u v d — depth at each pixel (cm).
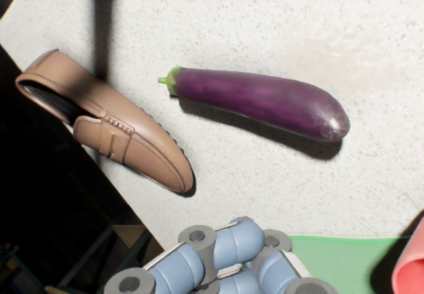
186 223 73.0
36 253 670.5
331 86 37.4
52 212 461.7
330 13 33.2
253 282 17.5
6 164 445.2
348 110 38.0
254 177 52.7
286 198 51.6
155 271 14.6
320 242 52.4
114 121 53.8
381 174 40.5
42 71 56.4
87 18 51.9
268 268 16.2
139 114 54.9
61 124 298.9
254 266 17.3
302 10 34.4
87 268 535.0
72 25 54.7
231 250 16.2
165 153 55.2
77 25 54.1
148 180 70.9
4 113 351.0
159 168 56.5
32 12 58.3
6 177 479.1
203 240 16.0
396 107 35.1
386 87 34.4
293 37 36.4
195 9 40.9
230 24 39.5
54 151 340.7
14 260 708.1
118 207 338.8
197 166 58.9
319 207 49.0
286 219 54.5
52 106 60.8
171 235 80.2
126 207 322.0
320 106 34.4
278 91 36.7
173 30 44.4
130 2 45.6
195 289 17.0
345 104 37.7
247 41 39.6
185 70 43.4
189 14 41.7
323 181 45.8
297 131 36.7
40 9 56.7
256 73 41.5
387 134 37.2
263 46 38.9
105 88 56.4
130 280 14.2
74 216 424.2
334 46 34.7
